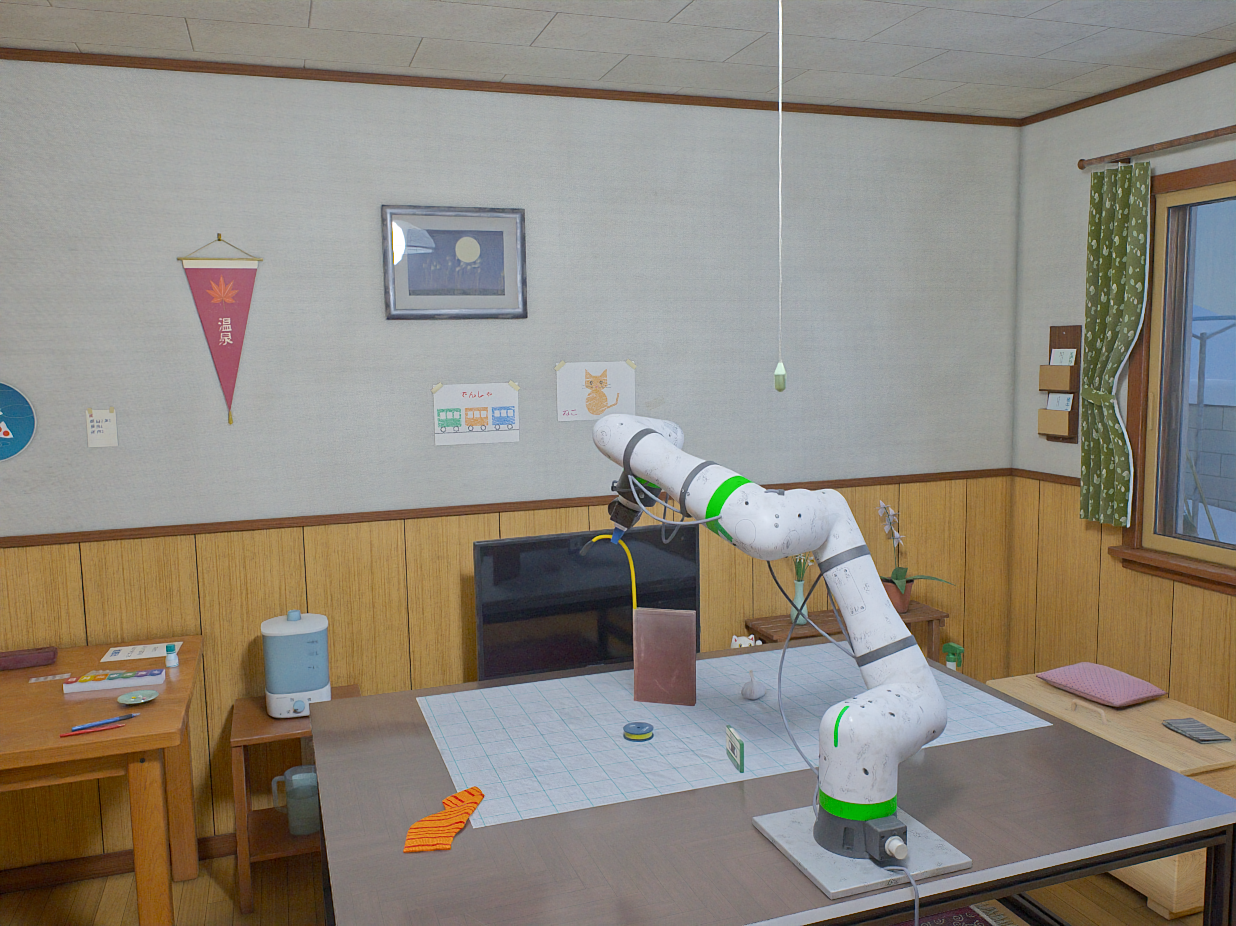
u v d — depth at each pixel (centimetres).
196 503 307.8
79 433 295.3
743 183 356.9
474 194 326.2
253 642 317.4
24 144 283.4
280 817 311.1
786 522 183.1
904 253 381.6
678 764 215.4
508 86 325.1
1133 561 350.6
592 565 321.9
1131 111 343.0
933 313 388.6
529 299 335.6
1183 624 334.2
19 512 292.2
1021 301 398.1
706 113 349.7
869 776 171.1
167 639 305.5
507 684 269.0
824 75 322.8
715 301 357.9
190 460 306.0
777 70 315.9
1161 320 337.5
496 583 310.3
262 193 305.2
